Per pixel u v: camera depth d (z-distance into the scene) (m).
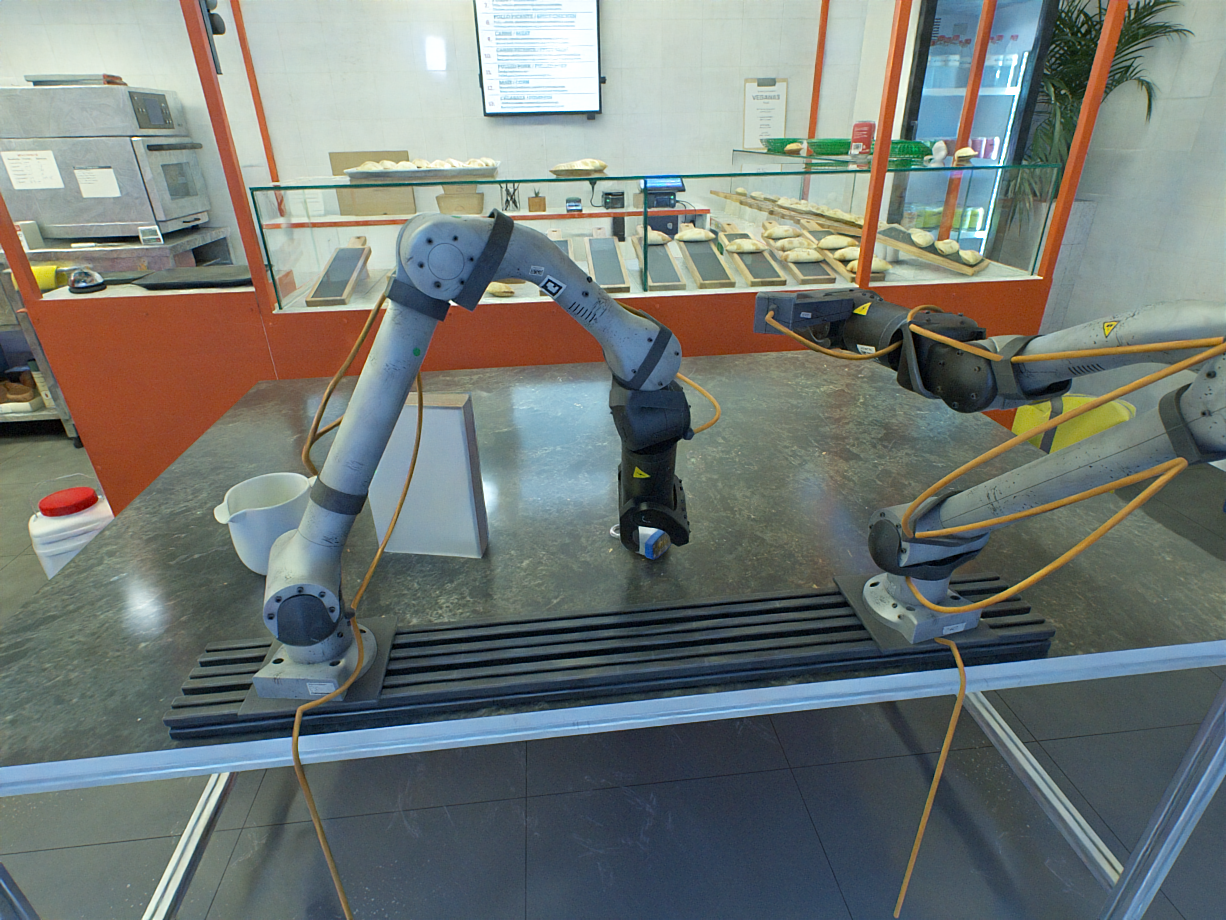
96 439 1.865
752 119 3.451
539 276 0.611
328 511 0.628
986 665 0.744
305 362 1.831
